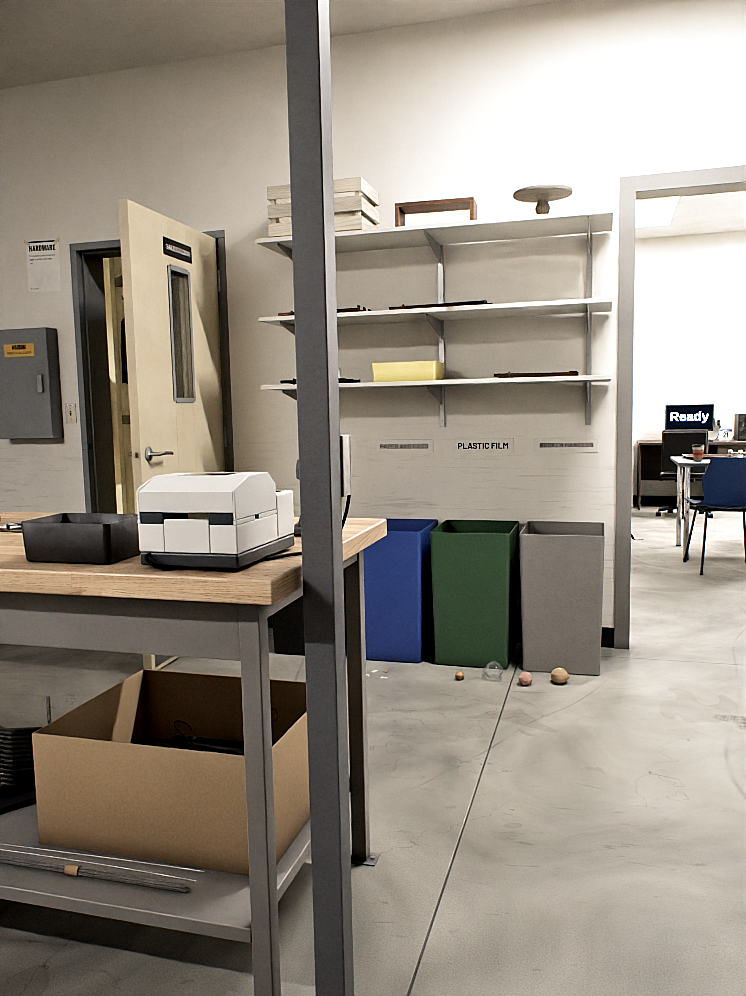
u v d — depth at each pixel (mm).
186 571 1457
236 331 4298
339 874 1507
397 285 4029
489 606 3620
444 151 3892
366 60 3948
